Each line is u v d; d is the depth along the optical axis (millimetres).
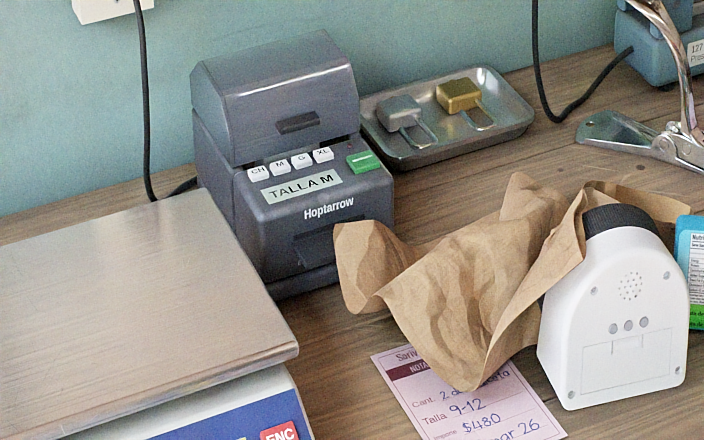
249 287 1182
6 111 1448
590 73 1652
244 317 1153
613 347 1209
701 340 1288
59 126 1476
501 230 1303
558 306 1202
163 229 1249
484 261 1300
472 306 1285
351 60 1585
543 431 1204
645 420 1212
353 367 1277
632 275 1187
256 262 1331
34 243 1240
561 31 1683
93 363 1116
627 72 1651
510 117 1576
